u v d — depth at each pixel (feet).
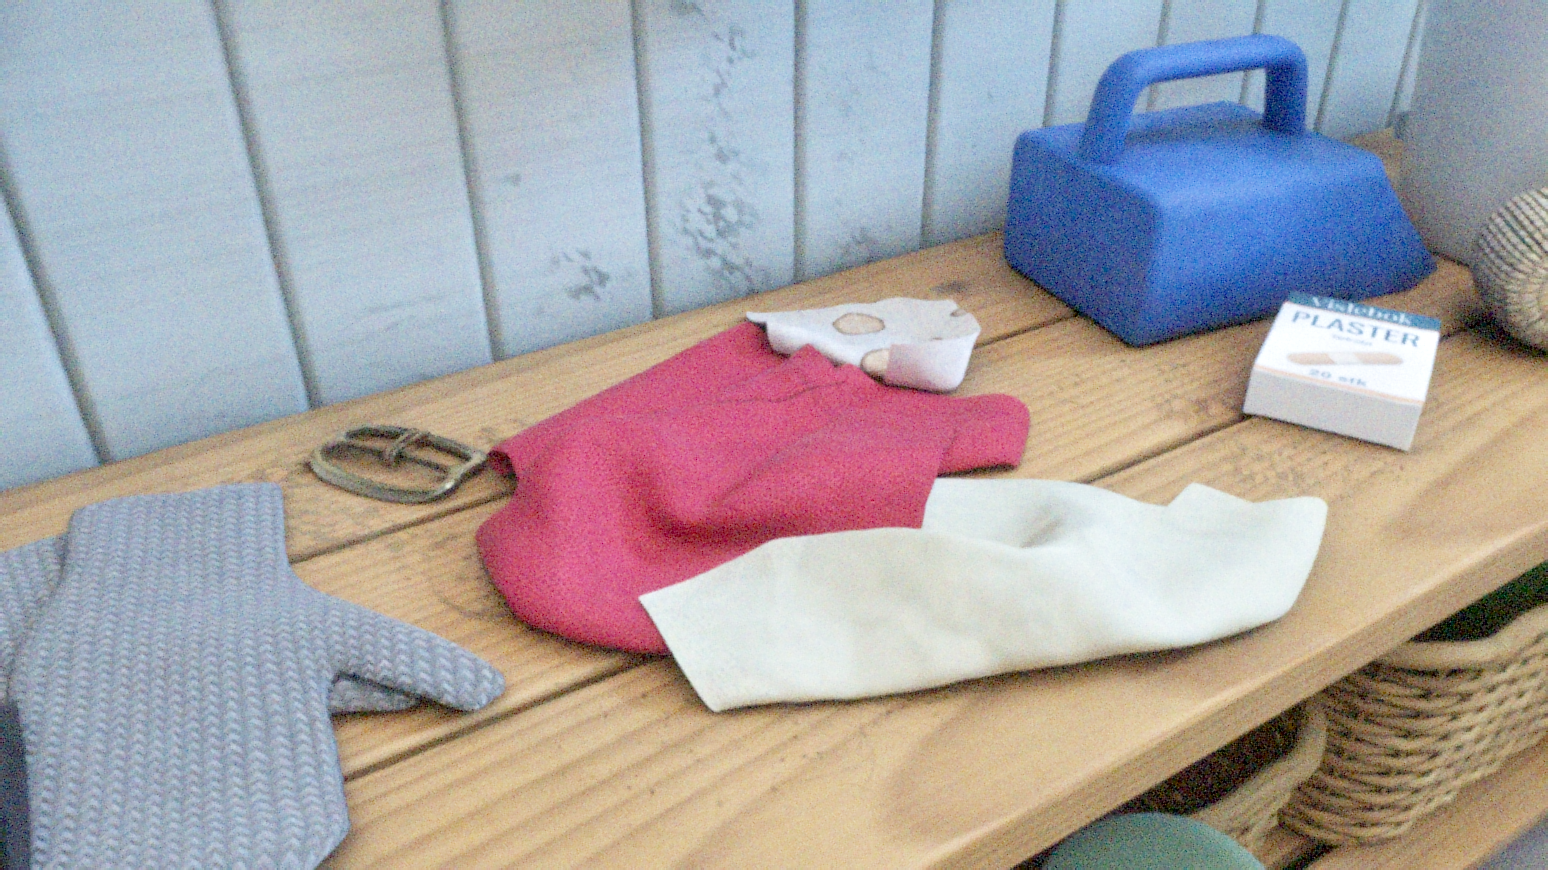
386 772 1.262
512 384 1.985
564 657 1.414
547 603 1.416
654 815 1.212
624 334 2.141
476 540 1.578
